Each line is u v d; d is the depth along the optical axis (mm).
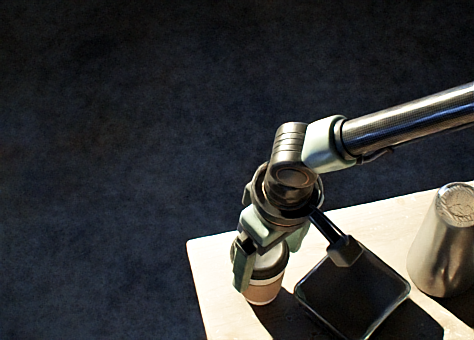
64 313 2215
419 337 1256
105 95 2500
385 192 2352
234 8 2628
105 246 2295
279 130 1013
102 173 2390
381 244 1321
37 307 2223
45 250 2293
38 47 2578
